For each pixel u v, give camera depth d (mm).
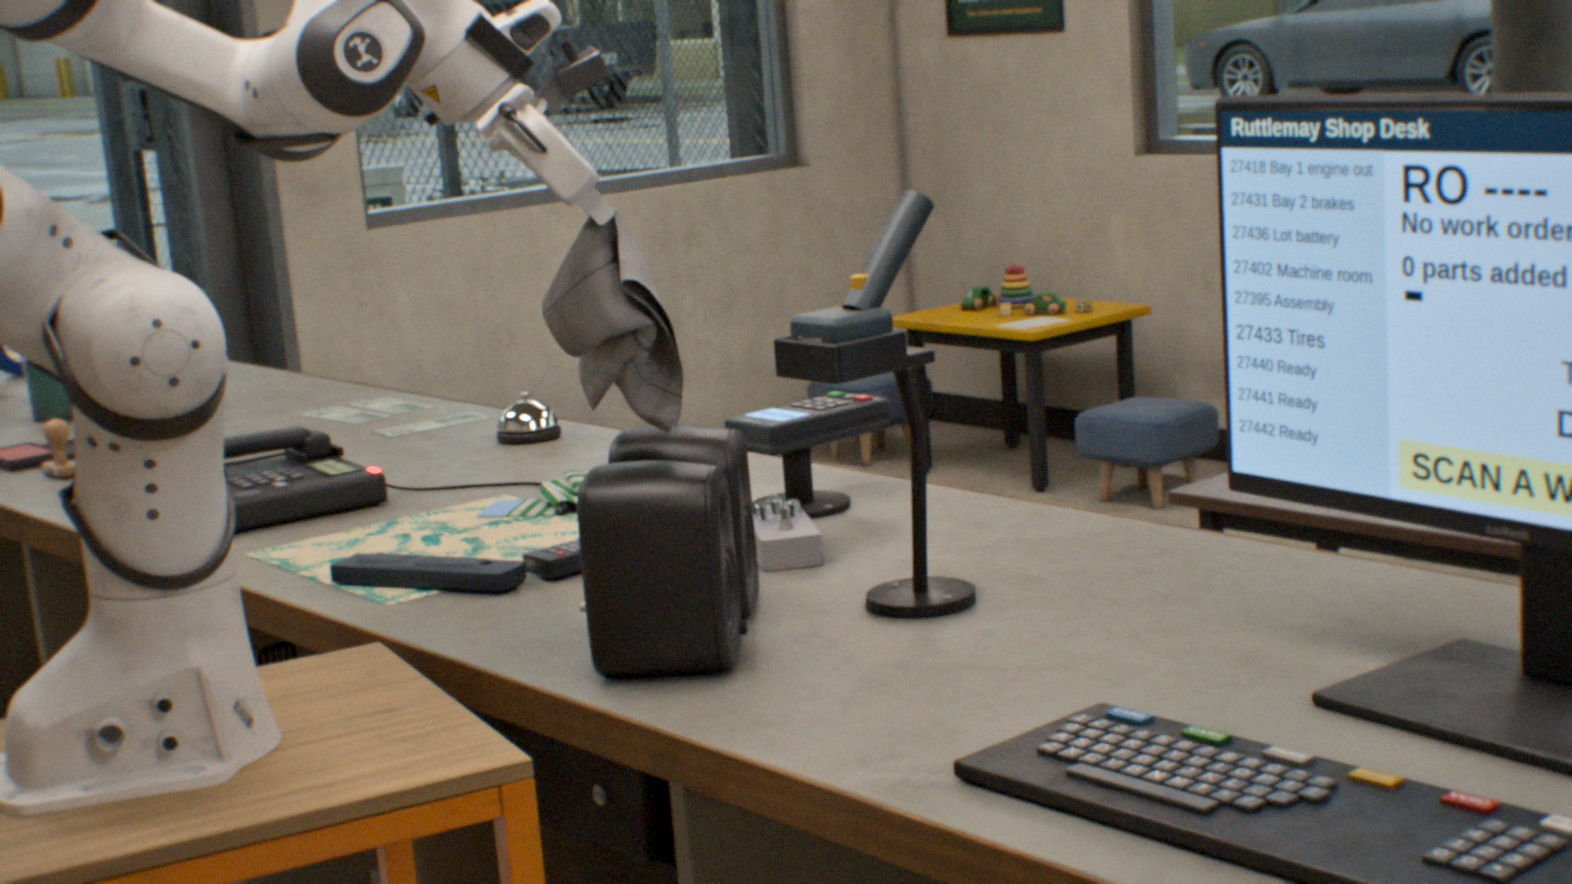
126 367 1545
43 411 3329
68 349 1582
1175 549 2132
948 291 7272
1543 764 1504
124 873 1532
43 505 2741
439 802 1631
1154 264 6573
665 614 1826
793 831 1843
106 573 1653
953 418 7370
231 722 1677
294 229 5939
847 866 1887
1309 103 1657
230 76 1780
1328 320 1681
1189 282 6485
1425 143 1578
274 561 2360
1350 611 1893
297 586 2253
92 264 1651
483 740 1705
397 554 2240
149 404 1564
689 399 6864
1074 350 6892
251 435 2657
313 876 2594
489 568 2170
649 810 1806
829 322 1875
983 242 7102
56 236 1630
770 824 1825
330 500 2551
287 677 1908
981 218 7087
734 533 1970
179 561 1652
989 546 2197
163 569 1648
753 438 2349
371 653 1960
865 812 1547
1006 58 6864
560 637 2000
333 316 6045
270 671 1930
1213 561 2080
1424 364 1616
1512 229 1533
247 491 2534
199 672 1655
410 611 2126
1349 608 1902
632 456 1968
